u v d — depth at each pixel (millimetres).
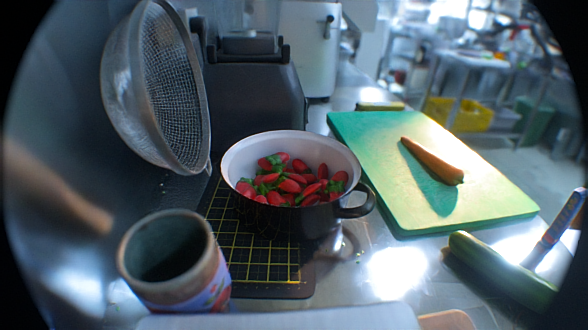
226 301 237
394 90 3833
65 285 201
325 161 448
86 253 240
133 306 267
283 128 514
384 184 452
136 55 167
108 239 283
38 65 176
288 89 477
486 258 301
